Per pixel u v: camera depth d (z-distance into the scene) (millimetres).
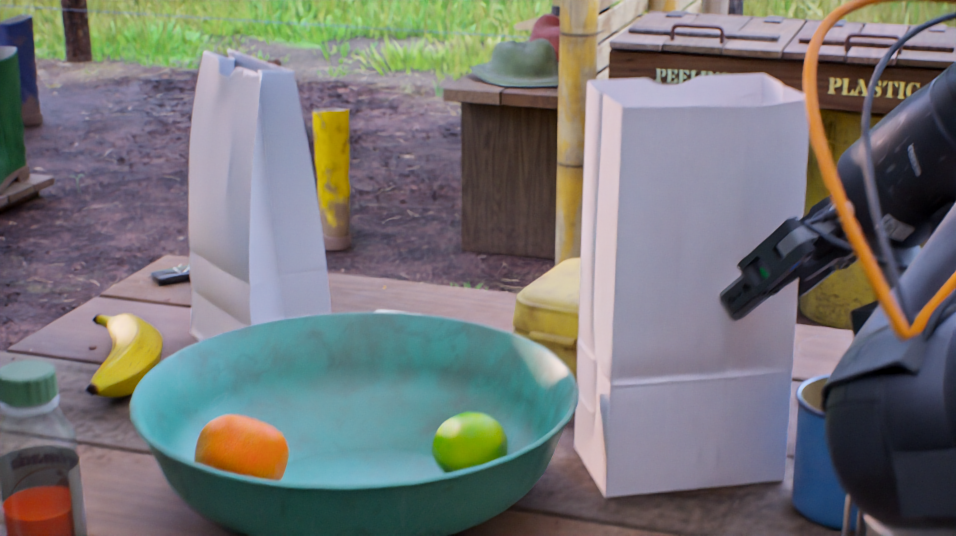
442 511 938
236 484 921
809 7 7590
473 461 1052
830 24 728
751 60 3293
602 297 1047
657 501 1078
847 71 3238
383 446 1148
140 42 6869
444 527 950
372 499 913
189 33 7130
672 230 1010
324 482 1094
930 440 602
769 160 1000
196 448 1027
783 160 1007
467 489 937
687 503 1075
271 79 1238
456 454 1055
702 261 1020
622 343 1038
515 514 1059
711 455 1082
